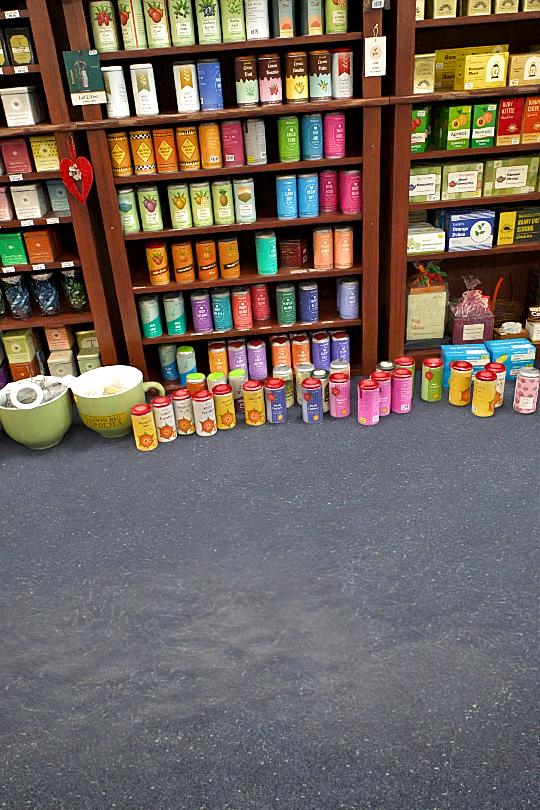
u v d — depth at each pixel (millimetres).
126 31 1845
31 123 1909
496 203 2314
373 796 1038
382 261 2308
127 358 2492
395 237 2143
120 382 2201
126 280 2147
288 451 1963
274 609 1405
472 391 2217
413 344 2389
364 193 2068
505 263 2519
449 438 1963
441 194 2142
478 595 1399
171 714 1196
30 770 1119
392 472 1827
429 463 1854
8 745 1163
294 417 2145
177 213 2091
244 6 2051
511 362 2231
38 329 2512
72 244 2333
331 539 1594
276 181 2089
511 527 1586
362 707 1180
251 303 2361
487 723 1135
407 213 2108
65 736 1171
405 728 1138
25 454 2057
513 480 1754
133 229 2107
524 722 1132
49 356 2331
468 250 2207
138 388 2052
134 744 1148
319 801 1037
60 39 1890
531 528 1578
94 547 1631
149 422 1988
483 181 2136
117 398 1997
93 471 1941
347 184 2092
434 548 1539
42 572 1562
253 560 1547
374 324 2286
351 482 1799
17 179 1994
